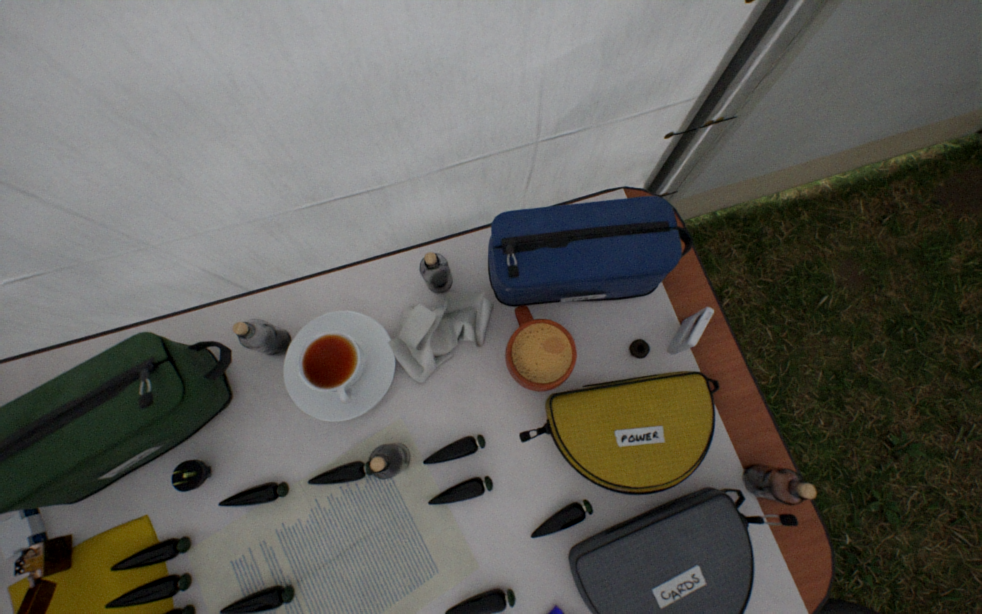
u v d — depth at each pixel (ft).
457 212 3.088
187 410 1.796
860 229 4.894
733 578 1.770
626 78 2.304
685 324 2.103
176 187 2.094
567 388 2.104
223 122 1.824
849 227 4.848
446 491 1.952
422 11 1.626
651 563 1.781
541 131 2.497
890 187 5.006
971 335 4.623
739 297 4.671
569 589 1.910
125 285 2.748
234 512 1.988
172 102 1.678
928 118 4.184
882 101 3.540
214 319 2.190
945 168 5.053
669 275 2.236
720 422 2.067
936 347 4.596
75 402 1.700
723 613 1.743
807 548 1.950
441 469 2.022
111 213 2.137
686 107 2.742
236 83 1.685
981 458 4.354
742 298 4.720
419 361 2.018
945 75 3.460
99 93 1.575
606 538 1.821
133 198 2.090
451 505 1.986
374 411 2.083
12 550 1.910
